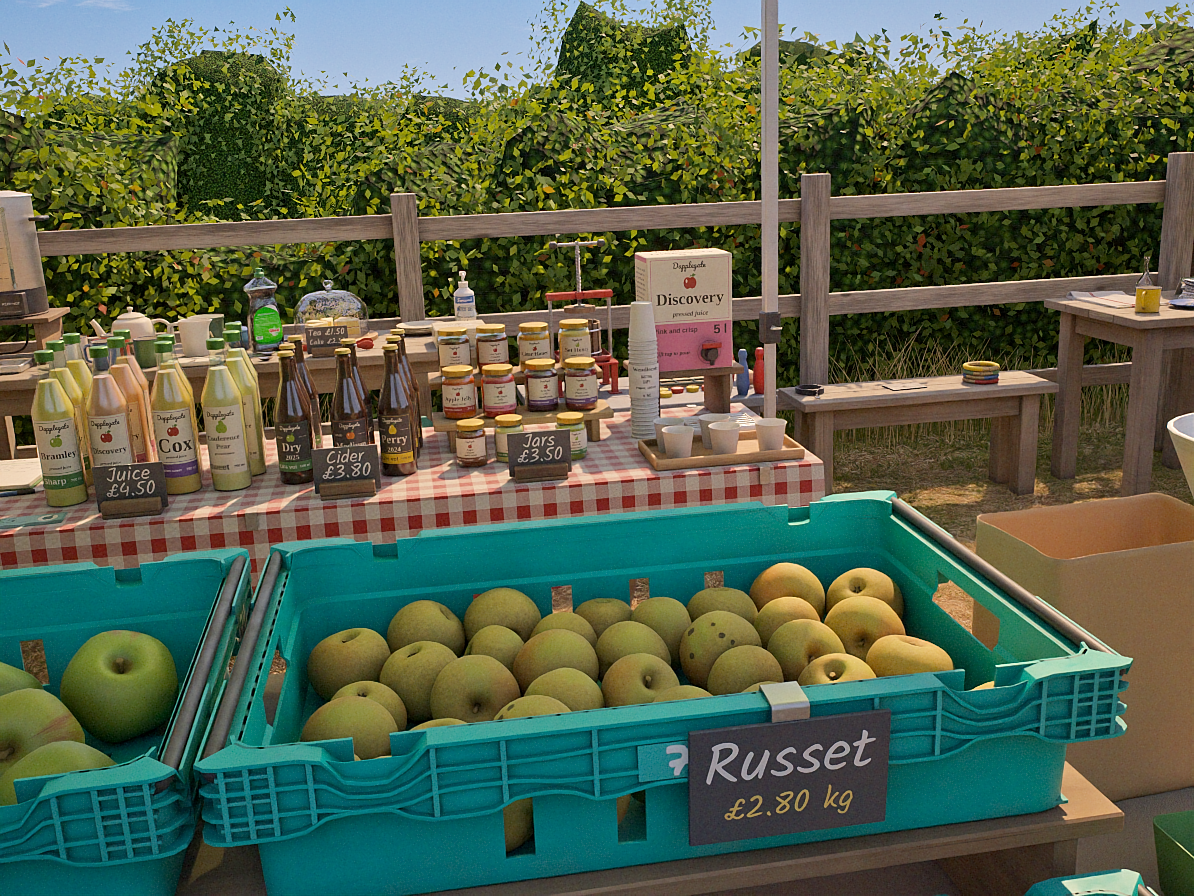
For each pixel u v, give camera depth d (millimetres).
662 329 2464
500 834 724
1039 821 781
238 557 1010
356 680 943
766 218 2661
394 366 2187
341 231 4178
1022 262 5450
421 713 918
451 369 2379
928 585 1005
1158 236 5642
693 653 936
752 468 2184
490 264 4986
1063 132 5469
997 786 775
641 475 2164
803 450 2225
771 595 1038
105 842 655
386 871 719
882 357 5642
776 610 987
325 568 1030
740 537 1086
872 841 766
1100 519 1132
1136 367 4016
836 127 5351
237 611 921
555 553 1061
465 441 2242
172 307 4871
